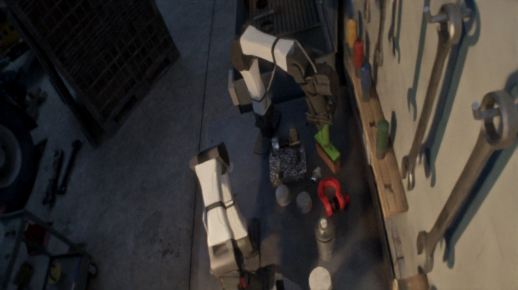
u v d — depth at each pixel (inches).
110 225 99.08
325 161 46.38
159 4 166.76
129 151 113.89
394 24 22.31
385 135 25.97
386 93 28.49
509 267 10.58
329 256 38.05
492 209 11.62
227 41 128.76
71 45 95.23
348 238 39.98
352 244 39.43
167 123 114.85
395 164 27.98
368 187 42.57
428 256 16.84
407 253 27.76
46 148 134.59
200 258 44.67
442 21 11.44
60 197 114.02
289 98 62.11
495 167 11.07
